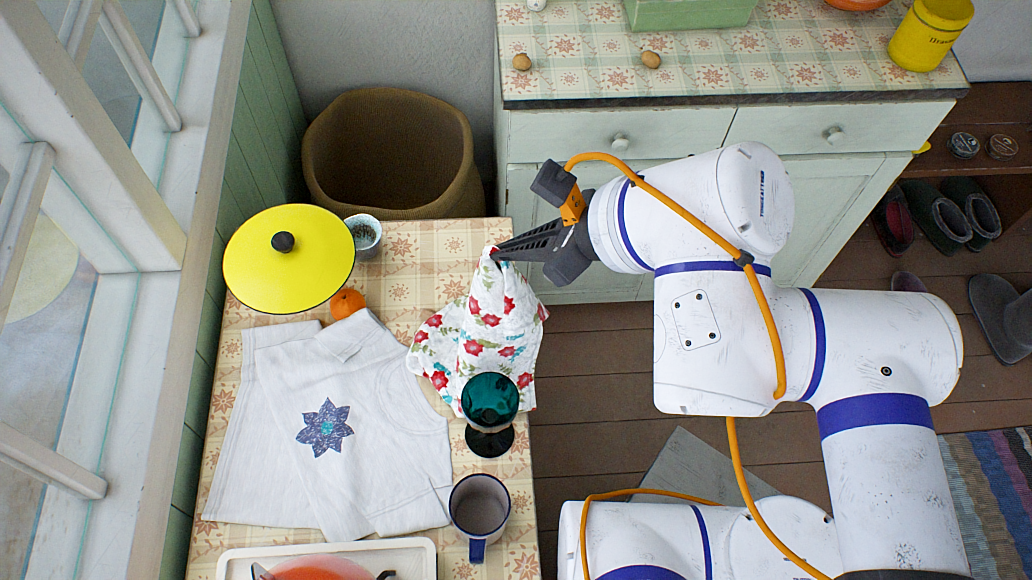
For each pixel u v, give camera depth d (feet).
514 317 3.096
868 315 1.981
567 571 2.905
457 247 4.203
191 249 3.686
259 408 3.679
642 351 6.663
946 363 1.956
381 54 5.964
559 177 2.363
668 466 4.023
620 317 6.828
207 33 4.368
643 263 2.262
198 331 3.736
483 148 7.064
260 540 3.376
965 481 6.142
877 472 1.826
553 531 5.852
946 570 1.700
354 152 6.758
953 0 4.319
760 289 1.925
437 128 6.427
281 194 5.555
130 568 2.902
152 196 3.256
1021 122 6.442
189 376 3.590
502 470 3.574
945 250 7.246
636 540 2.893
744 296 1.970
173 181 3.822
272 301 3.530
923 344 1.955
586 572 2.771
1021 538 5.922
